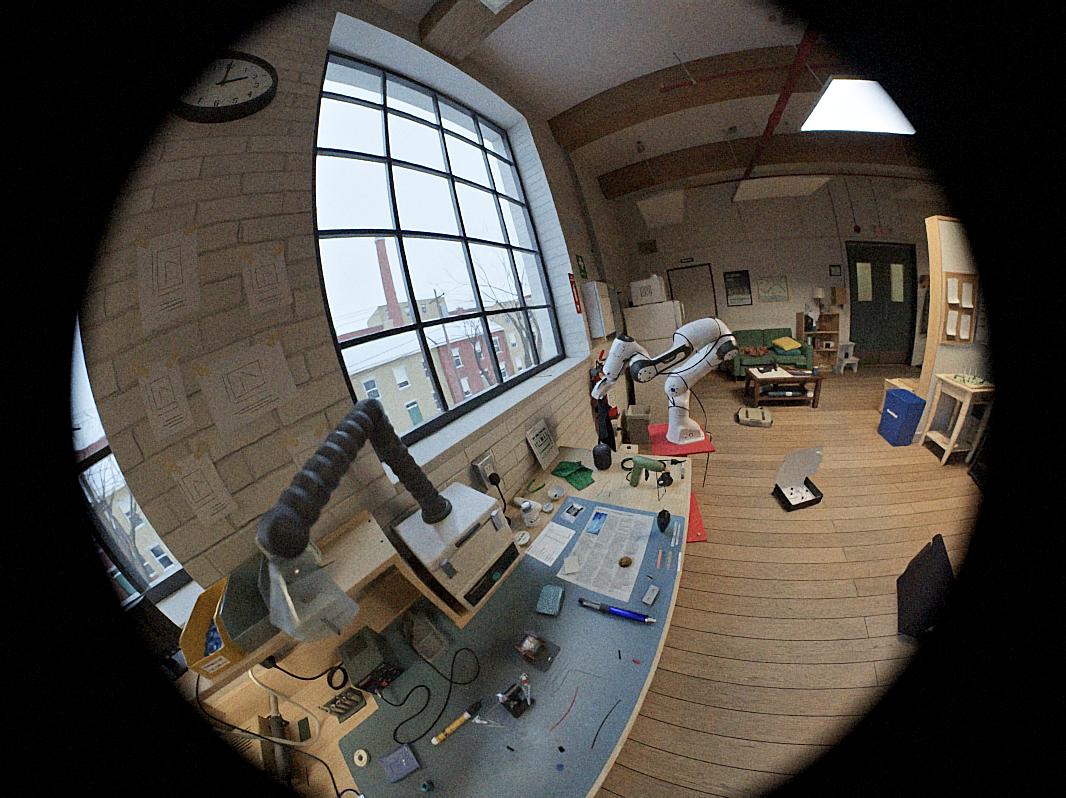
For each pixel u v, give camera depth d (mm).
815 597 344
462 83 615
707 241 2832
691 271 3242
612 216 2893
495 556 507
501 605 448
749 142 1084
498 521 516
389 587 425
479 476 754
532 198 1368
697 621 619
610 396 1564
